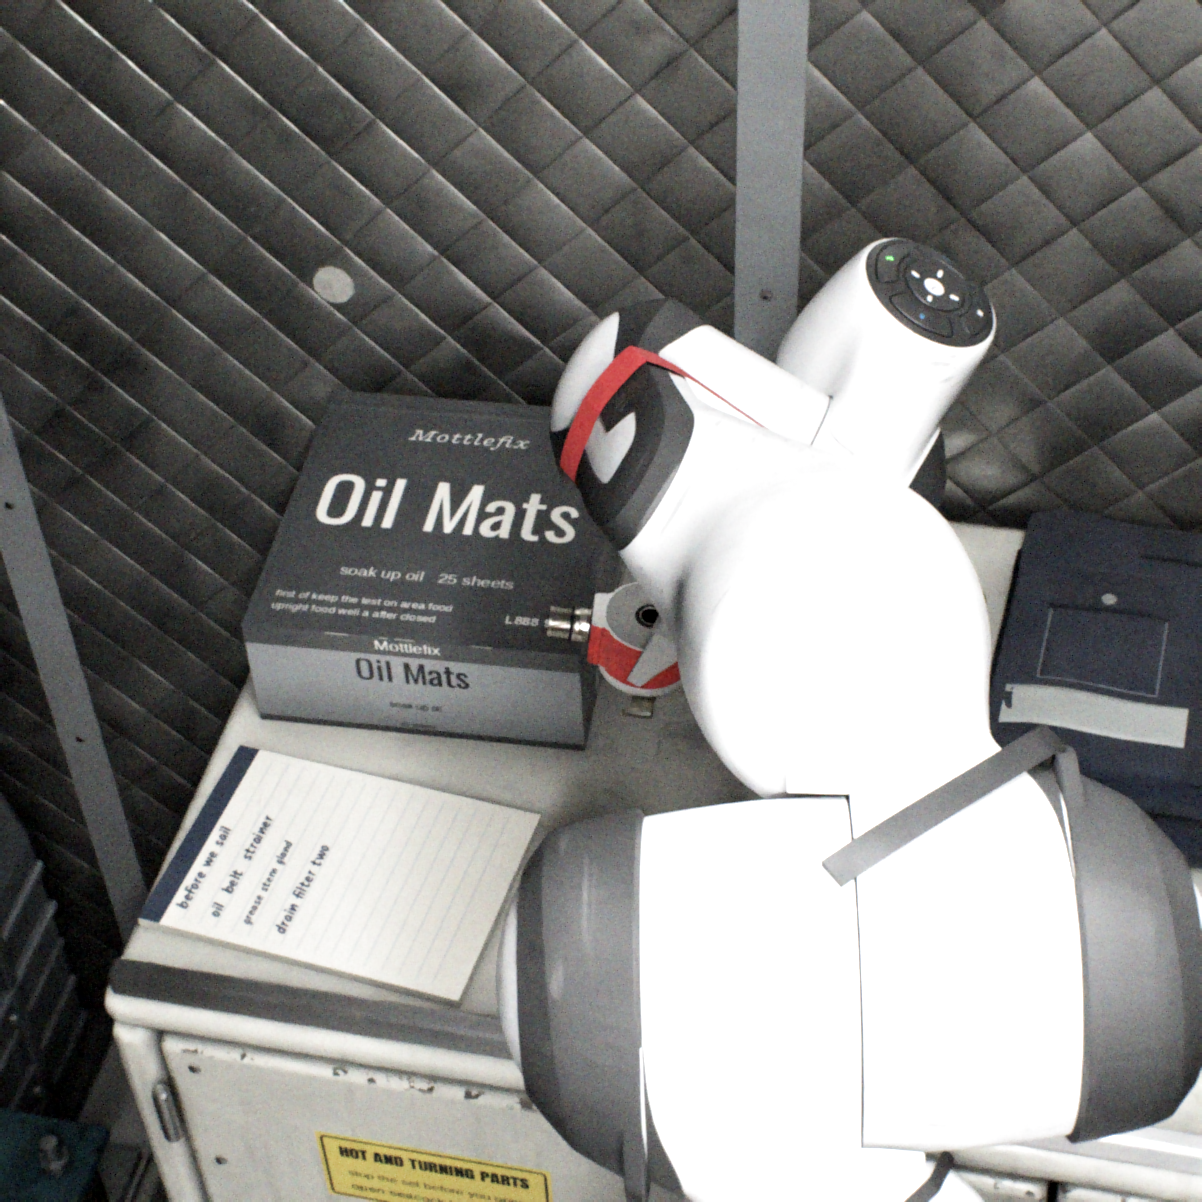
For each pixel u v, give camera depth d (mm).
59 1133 1868
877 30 1316
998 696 1349
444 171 1458
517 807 1378
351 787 1384
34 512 1784
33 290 1614
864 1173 637
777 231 1432
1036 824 643
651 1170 646
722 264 1463
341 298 1553
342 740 1424
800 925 623
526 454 1485
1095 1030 616
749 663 674
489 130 1427
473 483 1465
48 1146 1817
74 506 1772
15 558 1830
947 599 679
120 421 1691
